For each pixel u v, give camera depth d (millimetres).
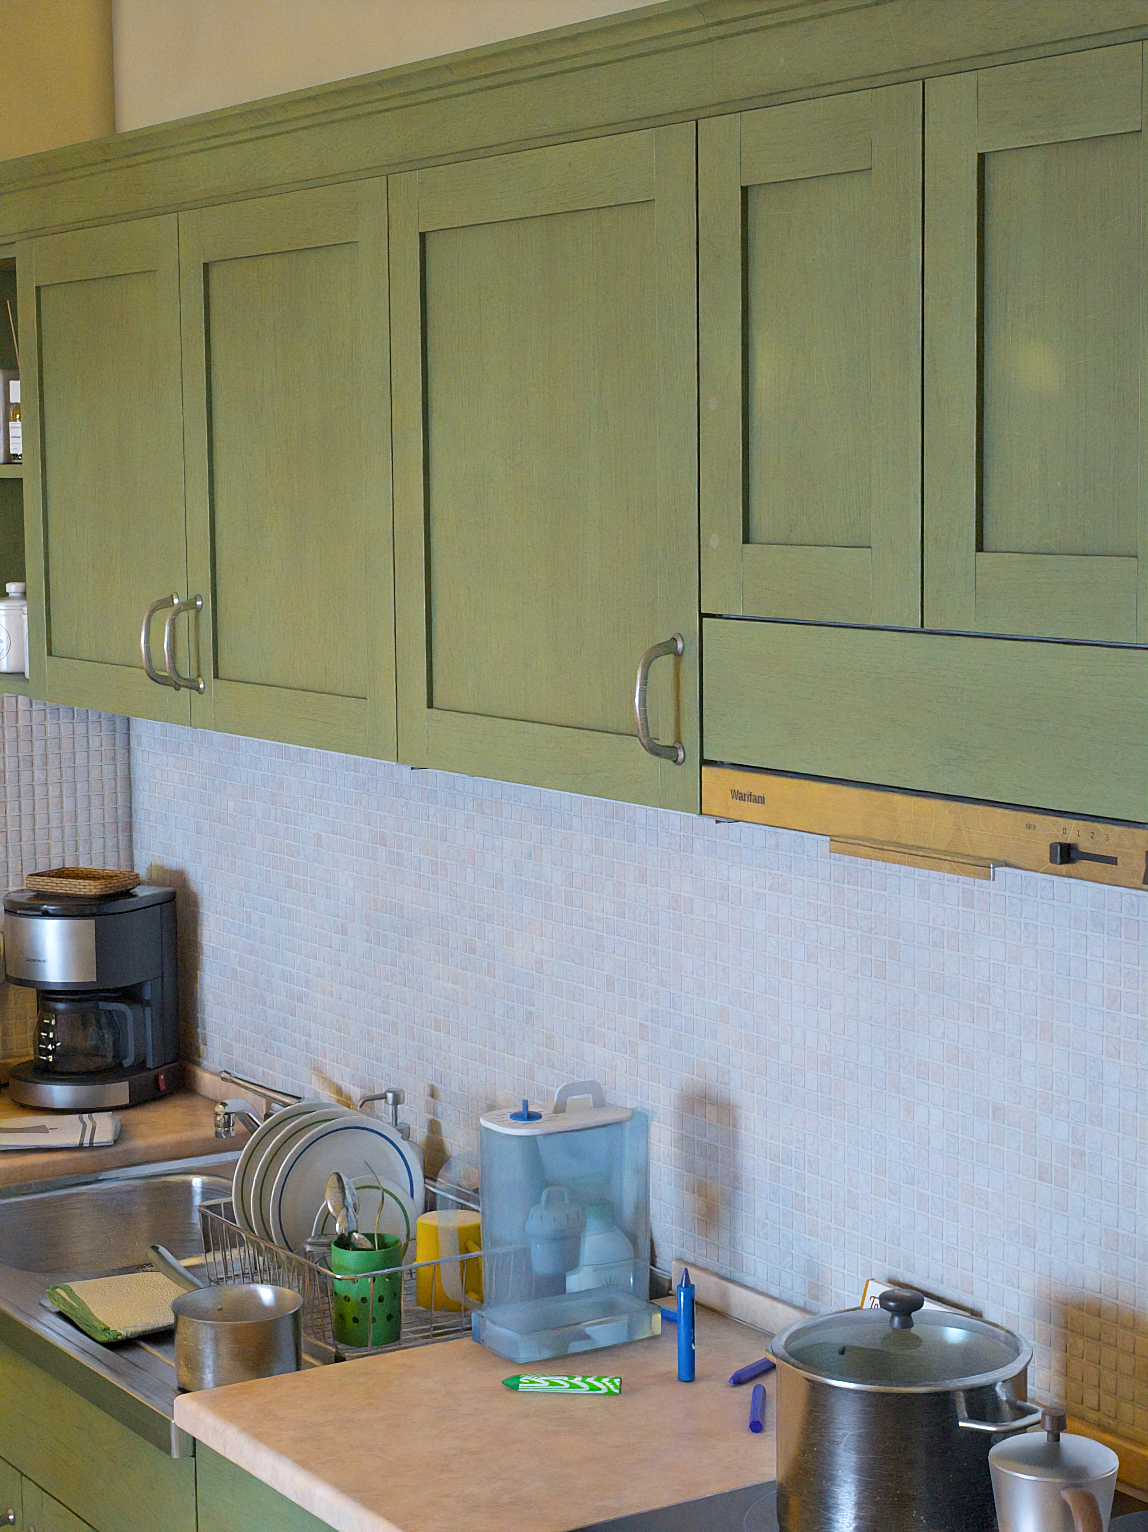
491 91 2752
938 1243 2821
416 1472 2650
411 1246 3300
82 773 4338
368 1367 2957
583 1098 3070
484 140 2769
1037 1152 2690
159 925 4171
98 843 4362
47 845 4318
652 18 2491
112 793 4368
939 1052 2799
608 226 2581
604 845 3280
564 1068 3386
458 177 2780
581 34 2585
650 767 2570
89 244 3528
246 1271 3380
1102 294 2056
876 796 2300
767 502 2409
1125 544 2054
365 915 3775
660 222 2499
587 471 2638
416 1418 2799
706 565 2476
